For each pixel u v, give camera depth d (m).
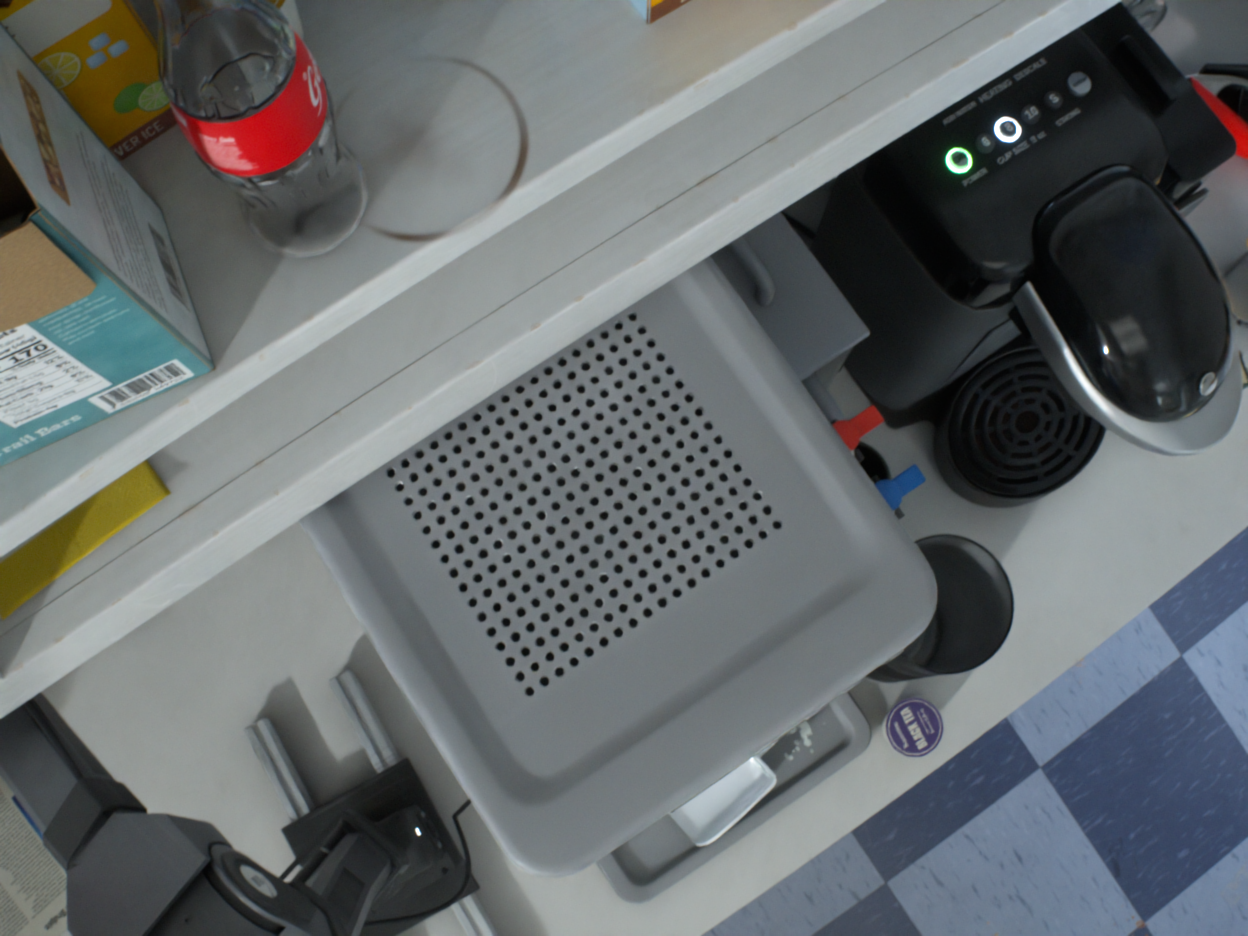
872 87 0.583
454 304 0.560
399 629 0.586
